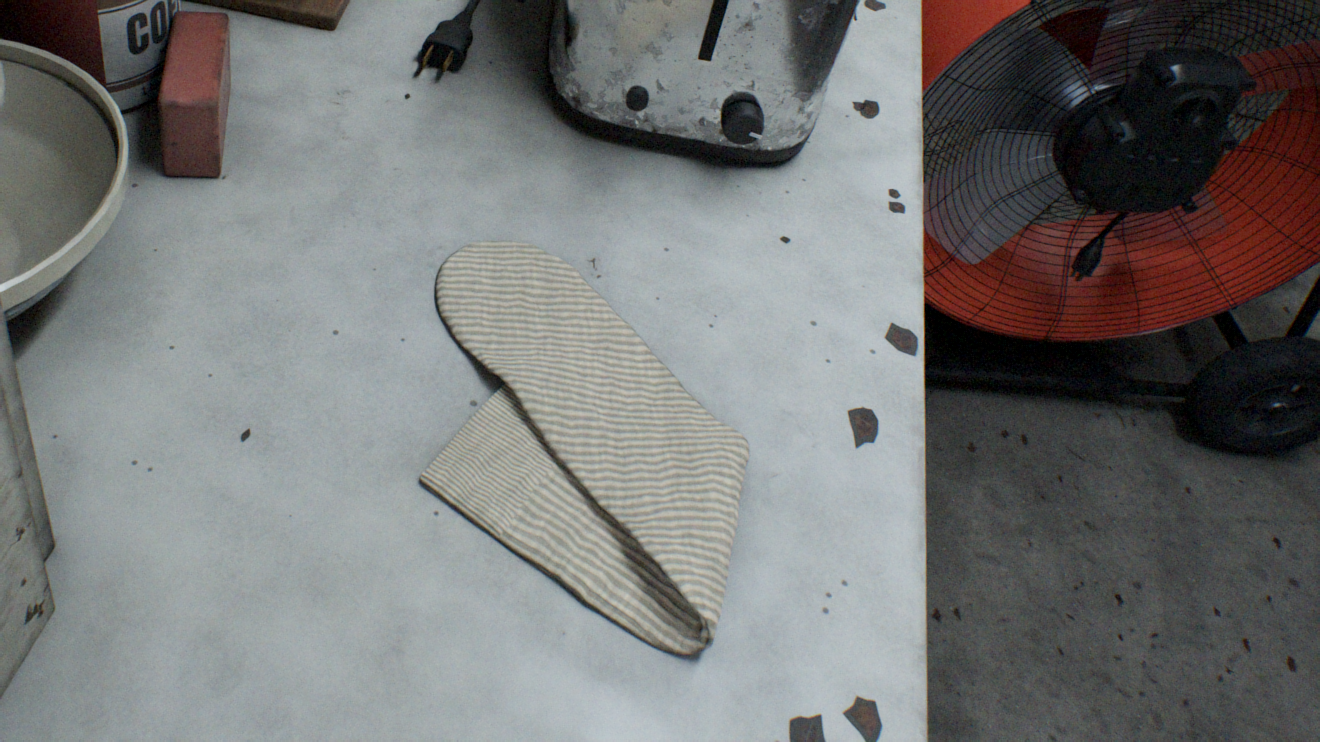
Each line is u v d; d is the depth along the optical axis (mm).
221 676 420
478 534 476
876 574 484
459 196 629
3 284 456
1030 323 1604
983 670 1357
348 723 413
